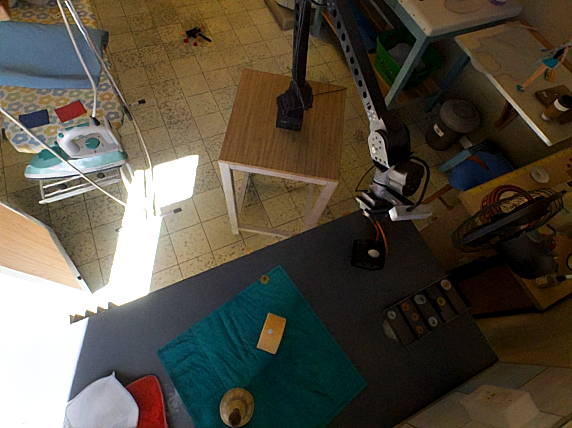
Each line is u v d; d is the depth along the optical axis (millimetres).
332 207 1965
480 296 1302
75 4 1216
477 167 1608
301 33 826
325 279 878
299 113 1101
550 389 597
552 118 1332
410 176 657
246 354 777
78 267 1651
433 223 1415
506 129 1953
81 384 715
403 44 2095
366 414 754
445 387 798
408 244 951
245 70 1250
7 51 1064
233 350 778
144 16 2477
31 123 978
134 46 2334
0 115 1970
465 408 633
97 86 1059
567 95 1273
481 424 590
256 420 724
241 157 1081
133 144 1991
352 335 825
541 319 998
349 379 780
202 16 2551
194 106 2168
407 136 693
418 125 2326
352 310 851
